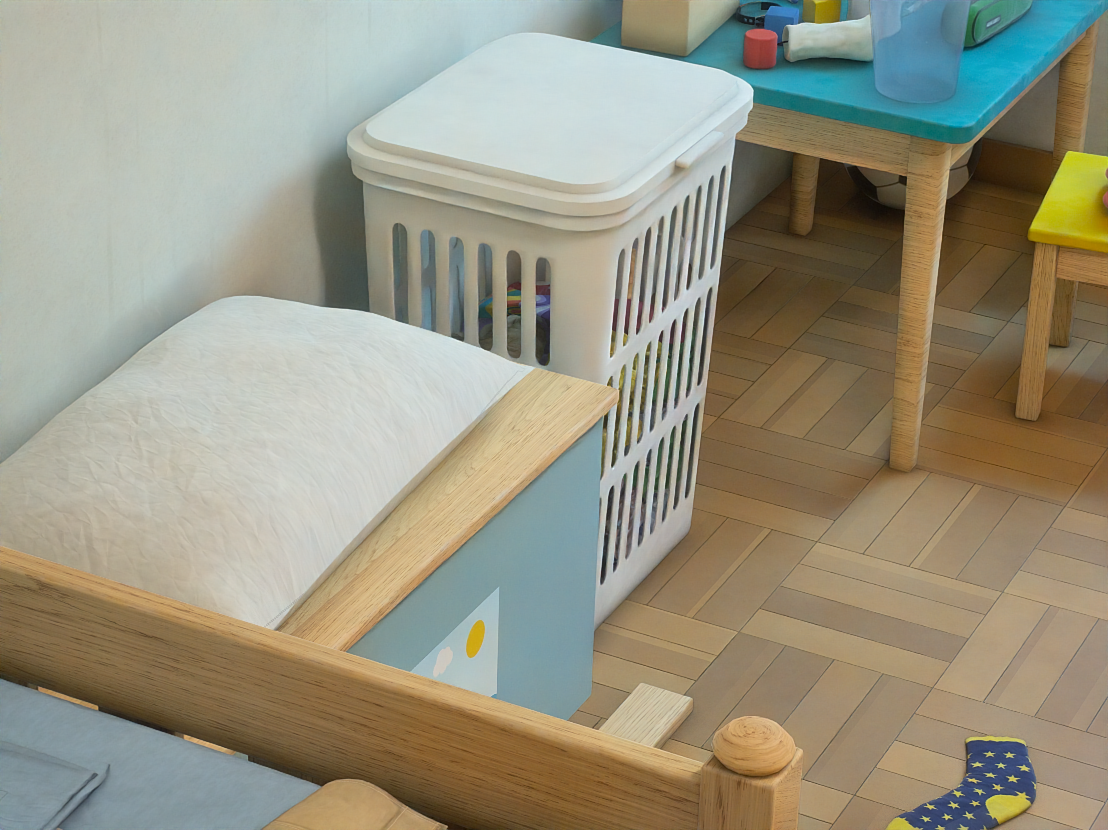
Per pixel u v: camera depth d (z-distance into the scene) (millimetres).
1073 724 3200
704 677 3263
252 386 2684
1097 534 3579
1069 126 4080
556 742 2023
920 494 3656
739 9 3741
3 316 2701
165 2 2823
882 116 3467
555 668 3036
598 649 3309
